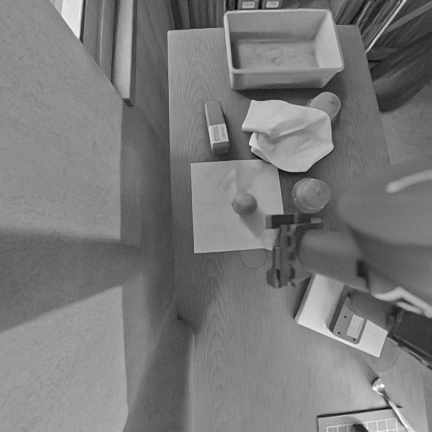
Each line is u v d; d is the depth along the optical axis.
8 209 0.145
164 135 0.684
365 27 0.932
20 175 0.156
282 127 0.257
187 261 0.266
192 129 0.288
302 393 0.245
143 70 0.484
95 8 0.325
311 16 0.270
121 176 0.345
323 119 0.260
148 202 0.484
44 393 0.161
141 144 0.452
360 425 0.238
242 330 0.255
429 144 1.190
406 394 0.244
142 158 0.456
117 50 0.373
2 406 0.128
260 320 0.257
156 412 0.120
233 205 0.250
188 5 0.951
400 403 0.243
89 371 0.220
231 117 0.290
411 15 0.948
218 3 0.954
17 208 0.152
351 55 0.304
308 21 0.277
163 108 0.686
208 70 0.300
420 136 1.197
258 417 0.242
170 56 0.304
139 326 0.372
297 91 0.296
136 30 0.407
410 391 0.245
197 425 0.241
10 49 0.149
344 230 0.270
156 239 0.530
